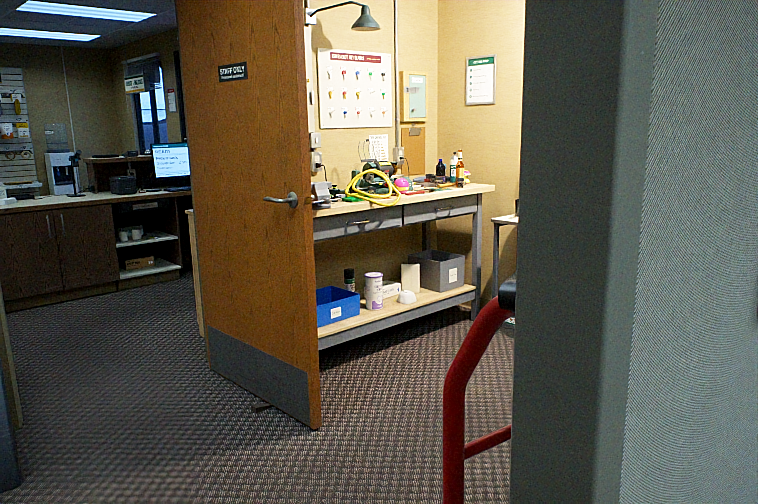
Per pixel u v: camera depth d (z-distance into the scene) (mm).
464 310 4071
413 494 2072
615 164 297
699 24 342
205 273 3003
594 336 321
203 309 3215
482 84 3738
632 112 298
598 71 295
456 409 642
